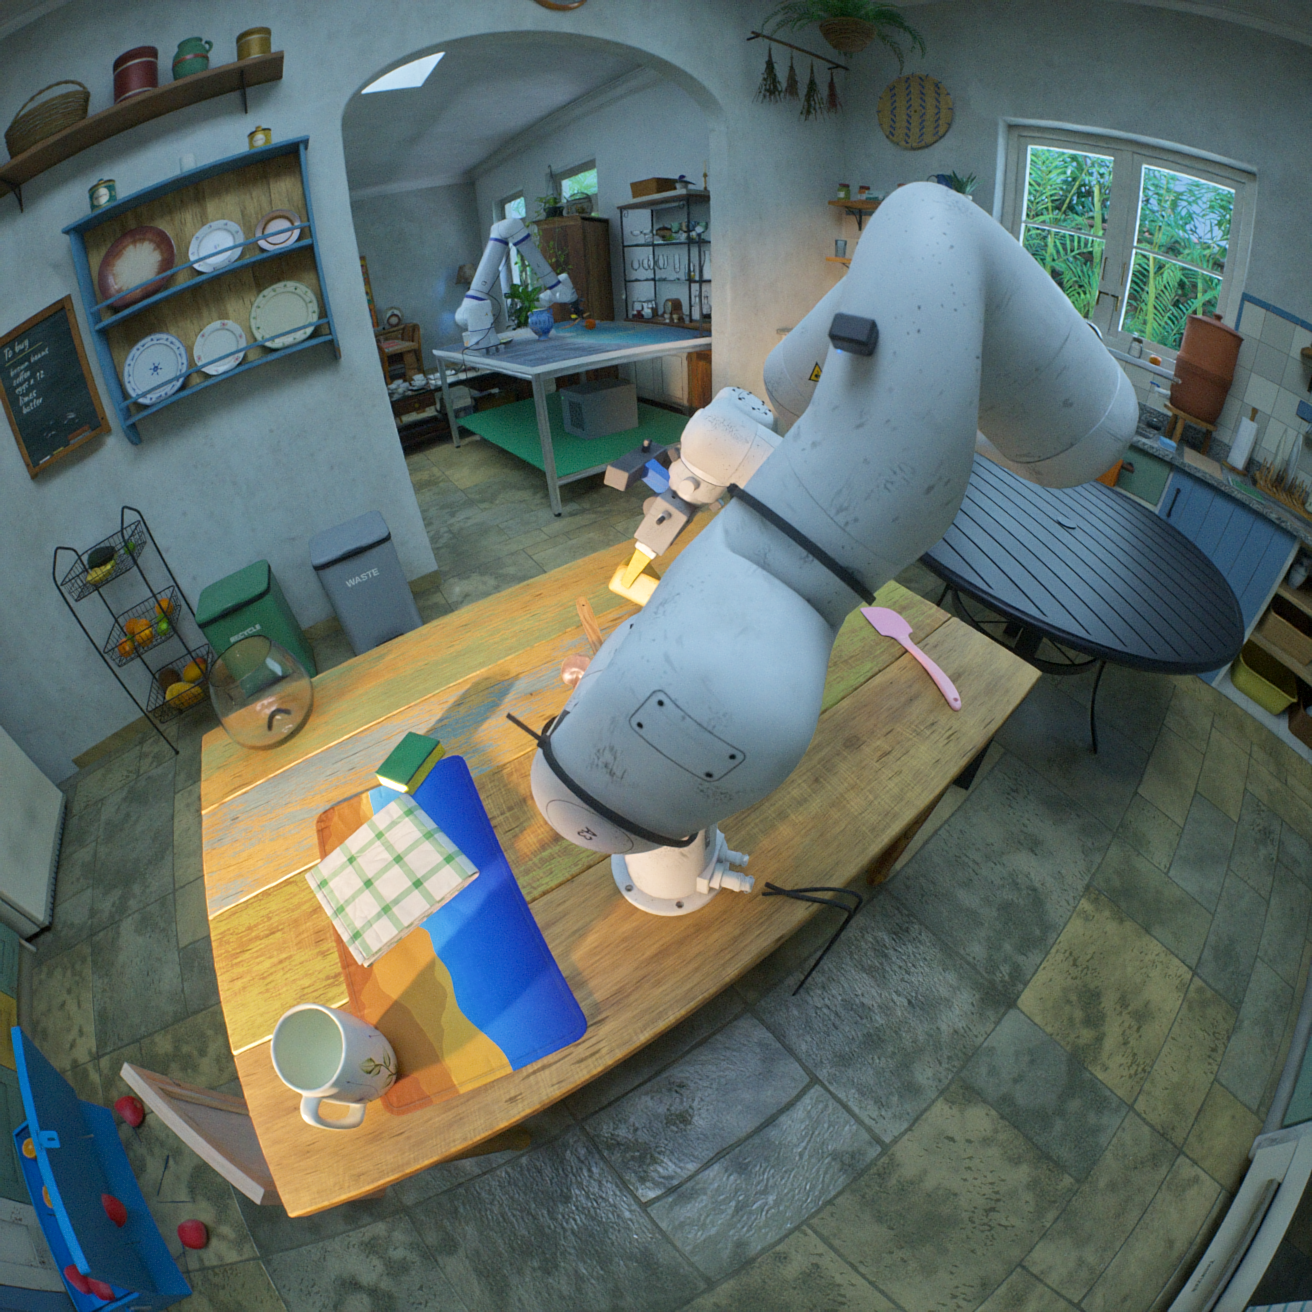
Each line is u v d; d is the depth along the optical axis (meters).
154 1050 0.776
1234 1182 0.398
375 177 4.400
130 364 1.033
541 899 0.517
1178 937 0.980
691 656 0.195
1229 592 1.011
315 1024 0.340
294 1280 0.440
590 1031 0.415
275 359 1.419
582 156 3.818
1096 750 1.498
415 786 0.612
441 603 2.266
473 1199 0.703
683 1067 0.955
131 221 0.749
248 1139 0.579
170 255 0.913
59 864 1.125
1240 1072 0.622
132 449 1.203
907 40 1.408
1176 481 1.420
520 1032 0.408
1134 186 1.229
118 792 1.424
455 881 0.510
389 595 1.908
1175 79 0.640
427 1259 0.574
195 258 0.987
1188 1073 0.692
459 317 2.737
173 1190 0.496
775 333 2.744
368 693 0.751
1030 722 1.636
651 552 0.681
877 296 0.158
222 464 1.486
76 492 1.102
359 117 2.435
